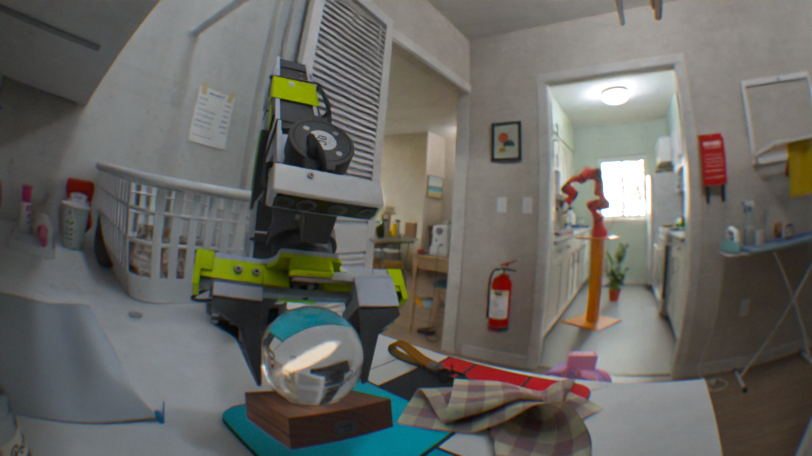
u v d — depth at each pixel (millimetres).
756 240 1154
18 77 530
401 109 5302
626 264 4402
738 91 1601
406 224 4701
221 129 1116
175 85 996
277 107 446
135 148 867
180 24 1023
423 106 5062
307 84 547
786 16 1384
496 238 2404
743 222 1385
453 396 284
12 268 297
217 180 1080
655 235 3738
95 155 762
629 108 4353
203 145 1056
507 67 2750
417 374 375
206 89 1085
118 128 830
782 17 1409
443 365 381
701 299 1411
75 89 579
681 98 1856
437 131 6535
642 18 2149
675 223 3531
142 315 387
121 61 853
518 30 2766
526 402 244
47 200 620
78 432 97
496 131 2642
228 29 1175
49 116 658
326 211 261
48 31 295
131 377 223
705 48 1808
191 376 275
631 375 1517
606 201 3057
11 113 557
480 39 2981
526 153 2460
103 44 343
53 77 503
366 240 1360
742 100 1571
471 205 2604
